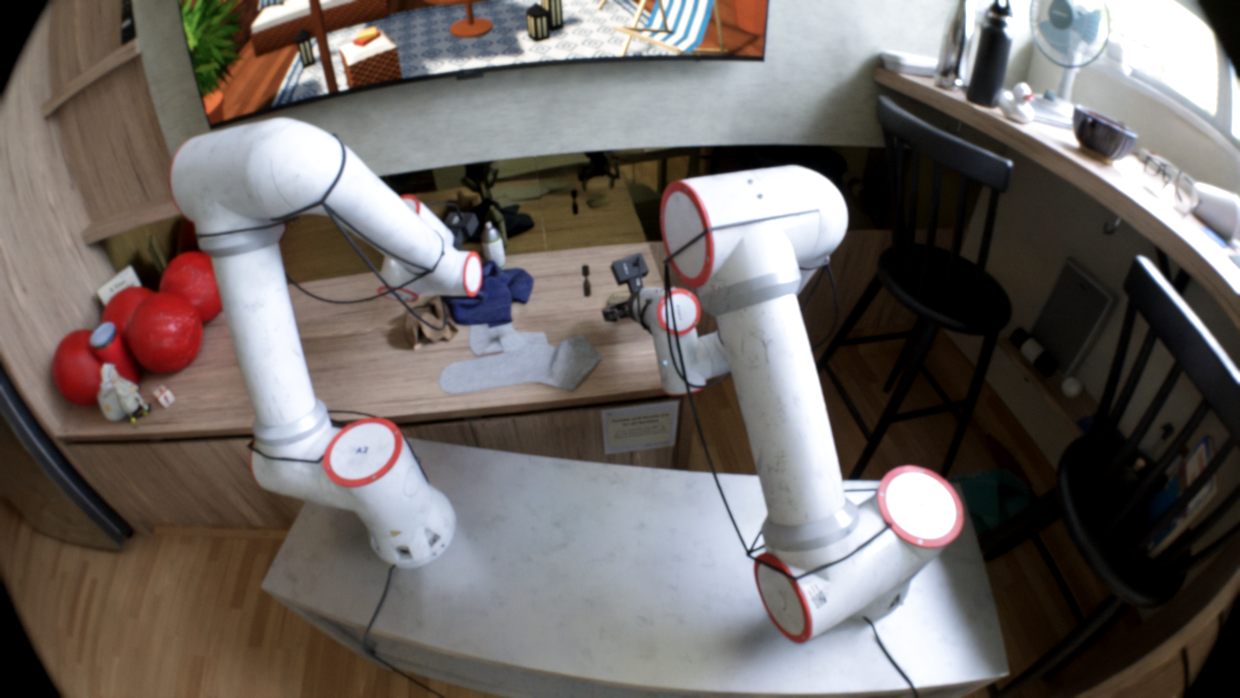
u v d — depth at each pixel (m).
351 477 0.563
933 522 0.497
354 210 0.519
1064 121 0.769
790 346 0.483
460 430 0.971
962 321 0.945
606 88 1.061
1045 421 1.242
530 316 1.149
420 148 1.080
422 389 0.968
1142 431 0.432
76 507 0.881
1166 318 0.369
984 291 1.040
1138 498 0.437
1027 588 1.030
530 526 0.743
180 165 0.424
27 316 0.717
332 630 0.752
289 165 0.430
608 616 0.630
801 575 0.457
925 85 0.922
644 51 0.959
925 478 0.545
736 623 0.615
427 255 0.697
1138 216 0.484
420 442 0.871
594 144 1.147
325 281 1.305
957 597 0.603
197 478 0.973
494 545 0.715
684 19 0.922
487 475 0.817
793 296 0.502
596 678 0.563
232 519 1.102
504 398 0.948
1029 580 1.047
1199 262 0.379
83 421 0.850
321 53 0.838
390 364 1.027
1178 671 0.406
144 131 0.899
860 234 1.479
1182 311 0.340
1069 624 0.913
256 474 0.599
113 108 0.822
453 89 1.006
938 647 0.550
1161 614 0.601
